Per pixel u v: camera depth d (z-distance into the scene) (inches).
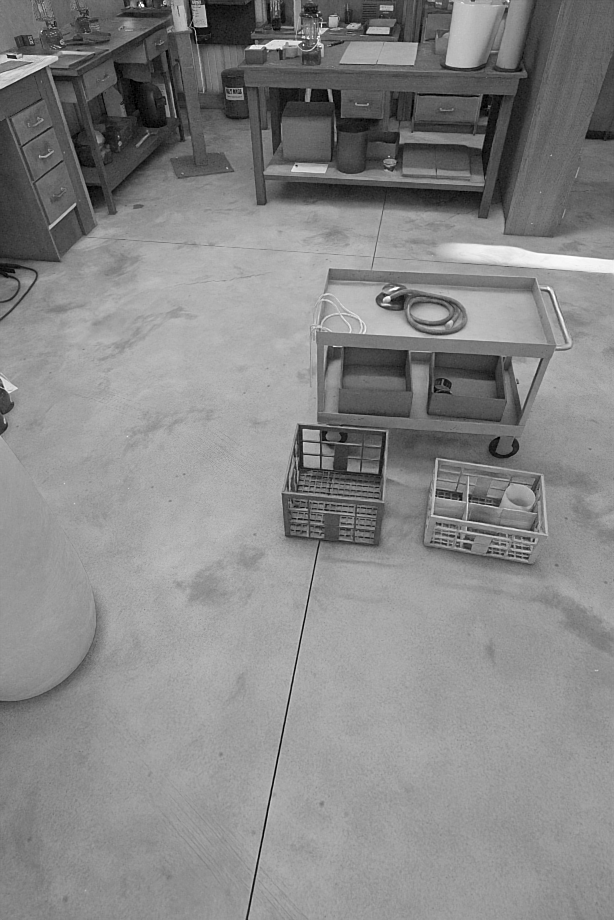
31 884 54.66
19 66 121.13
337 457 88.15
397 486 89.01
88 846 56.73
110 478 90.90
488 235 148.39
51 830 57.71
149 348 115.34
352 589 76.47
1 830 57.77
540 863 55.33
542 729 63.86
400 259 139.98
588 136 198.57
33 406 103.32
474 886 54.15
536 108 126.45
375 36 182.55
